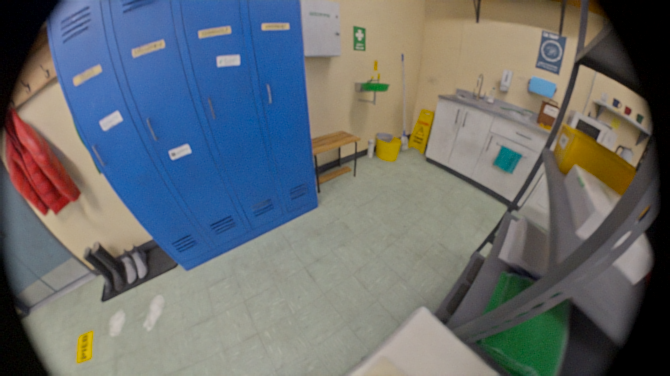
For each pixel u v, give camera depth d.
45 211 0.390
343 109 1.781
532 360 0.204
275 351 0.731
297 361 0.695
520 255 0.482
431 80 2.066
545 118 0.991
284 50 0.778
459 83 1.771
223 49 0.616
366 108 1.953
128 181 0.613
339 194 1.738
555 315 0.254
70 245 0.646
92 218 0.764
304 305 0.942
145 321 0.731
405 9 1.431
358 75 1.647
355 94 1.760
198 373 0.578
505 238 0.627
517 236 0.553
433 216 1.438
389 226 1.390
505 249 0.577
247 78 0.760
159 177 0.719
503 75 1.234
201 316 0.841
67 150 0.492
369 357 0.231
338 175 1.980
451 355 0.205
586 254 0.084
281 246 1.285
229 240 1.199
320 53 1.179
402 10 1.423
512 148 1.202
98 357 0.406
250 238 1.313
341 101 1.712
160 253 1.184
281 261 1.184
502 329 0.195
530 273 0.442
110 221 0.885
